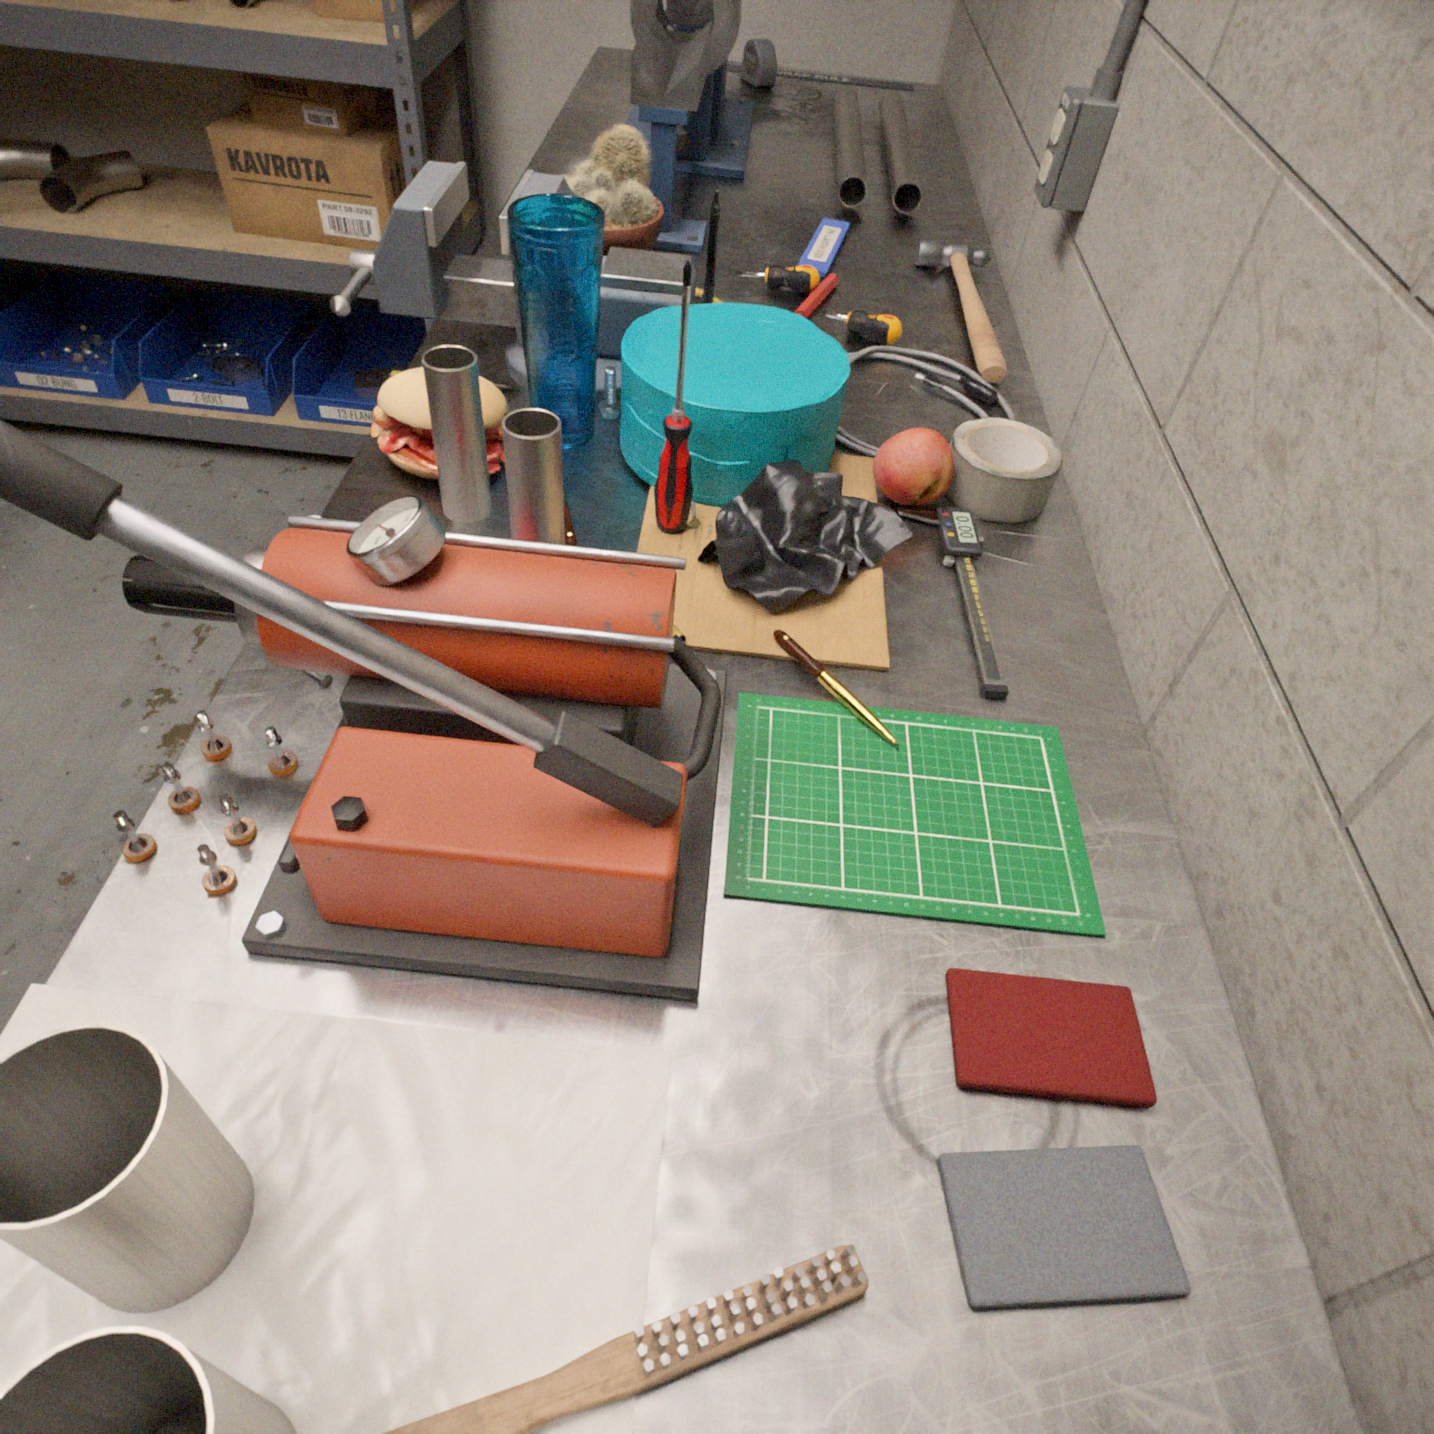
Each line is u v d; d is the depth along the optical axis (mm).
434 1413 417
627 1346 429
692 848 612
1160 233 856
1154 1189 497
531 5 2026
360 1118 498
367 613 534
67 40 1755
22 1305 432
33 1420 327
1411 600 499
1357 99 590
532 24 2050
